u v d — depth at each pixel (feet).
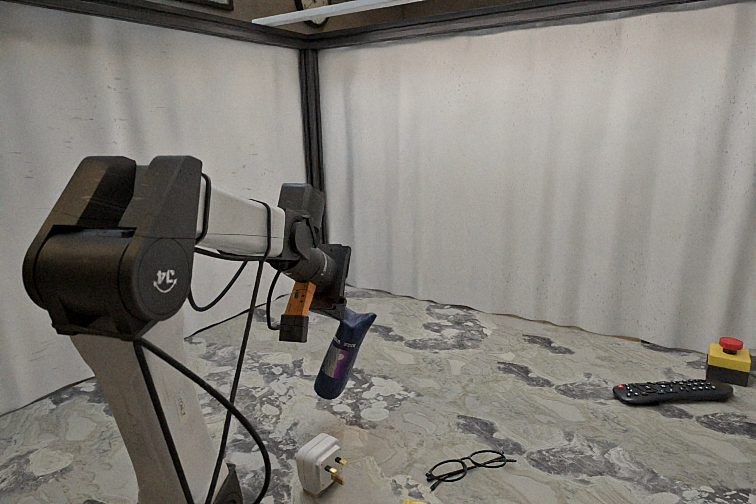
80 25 3.160
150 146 3.669
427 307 4.676
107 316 1.201
